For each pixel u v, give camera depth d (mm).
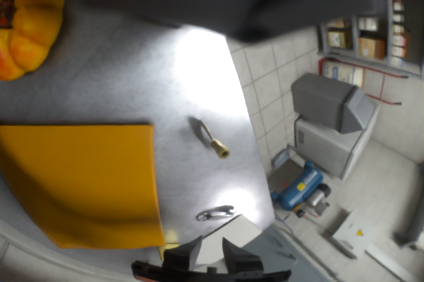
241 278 99
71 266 123
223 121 195
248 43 54
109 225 151
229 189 255
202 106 174
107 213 144
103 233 149
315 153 1652
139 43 119
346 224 981
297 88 1450
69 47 84
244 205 306
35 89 74
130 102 134
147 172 156
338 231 969
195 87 162
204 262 375
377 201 1031
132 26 109
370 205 1051
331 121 1253
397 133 1226
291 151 2031
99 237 147
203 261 366
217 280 84
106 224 148
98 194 132
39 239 91
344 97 1061
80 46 90
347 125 1088
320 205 1189
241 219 325
